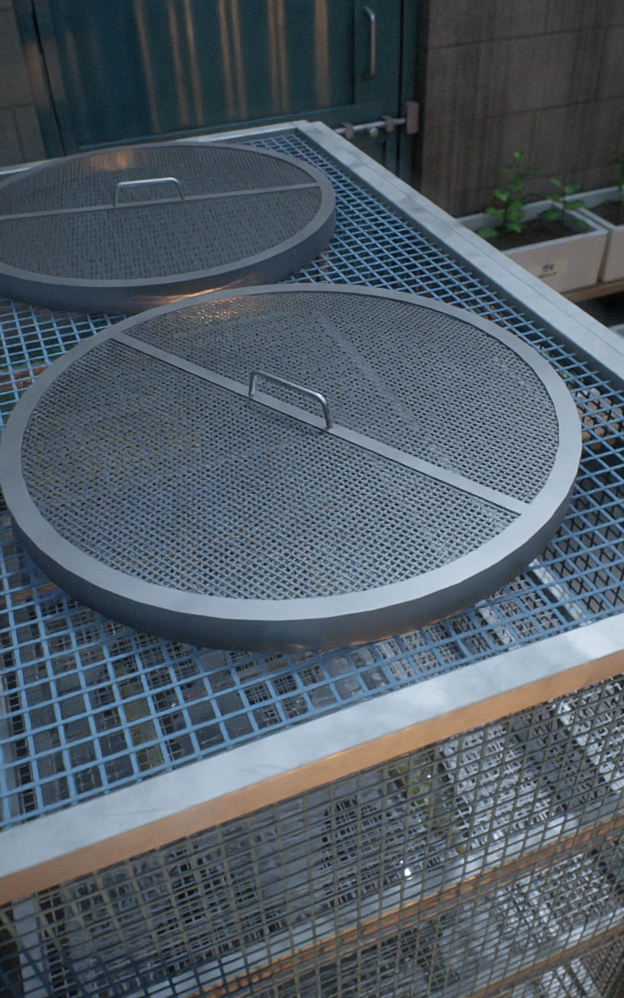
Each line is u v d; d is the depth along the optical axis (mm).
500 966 775
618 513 2577
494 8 2203
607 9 2317
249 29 2094
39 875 361
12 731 716
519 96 2379
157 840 378
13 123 1955
